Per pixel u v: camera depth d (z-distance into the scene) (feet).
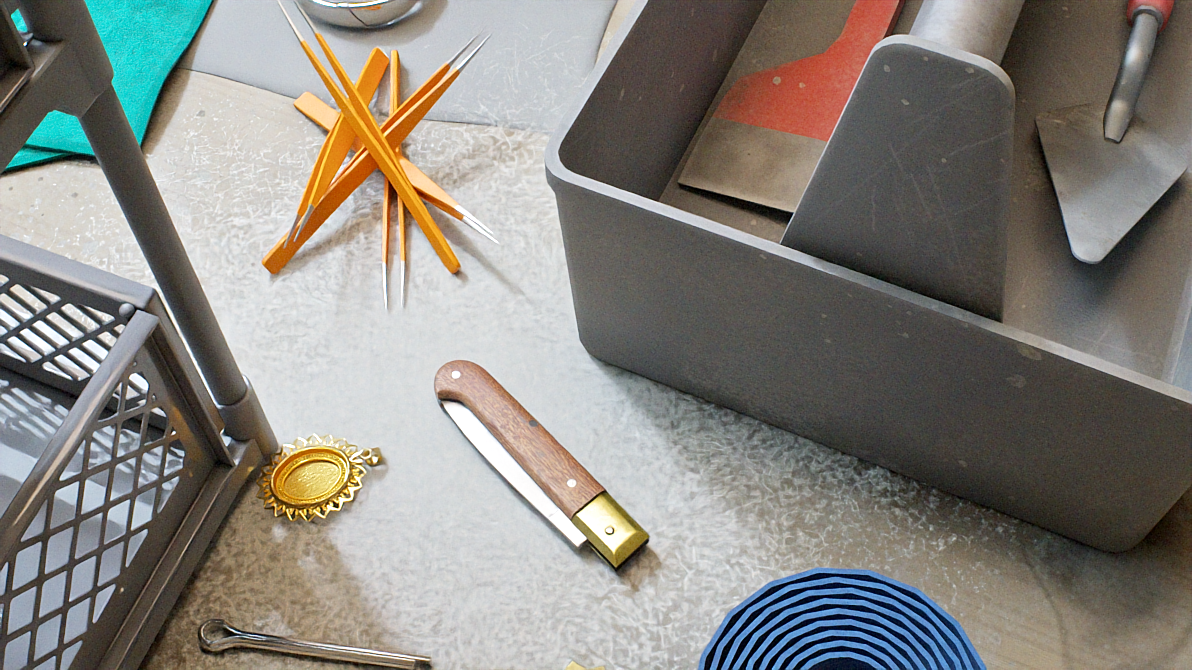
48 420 1.695
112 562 1.591
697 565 1.682
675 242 1.519
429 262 1.930
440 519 1.722
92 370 1.624
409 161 2.035
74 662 1.484
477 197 1.989
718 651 1.510
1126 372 1.363
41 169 2.049
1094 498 1.576
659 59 1.754
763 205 1.932
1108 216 1.796
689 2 1.793
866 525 1.710
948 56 1.157
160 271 1.414
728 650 1.546
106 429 1.686
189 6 2.200
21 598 1.568
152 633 1.603
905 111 1.231
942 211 1.315
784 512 1.723
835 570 1.557
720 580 1.671
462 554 1.697
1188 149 2.002
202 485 1.654
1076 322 1.845
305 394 1.822
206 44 2.173
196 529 1.628
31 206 2.011
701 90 1.979
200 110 2.101
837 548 1.695
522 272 1.918
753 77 2.044
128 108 2.061
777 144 1.972
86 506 1.630
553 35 2.161
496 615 1.654
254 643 1.623
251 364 1.855
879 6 2.082
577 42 2.152
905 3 2.169
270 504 1.738
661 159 1.904
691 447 1.768
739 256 1.479
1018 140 2.015
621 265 1.609
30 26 1.113
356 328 1.875
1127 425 1.428
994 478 1.639
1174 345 1.820
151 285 1.922
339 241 1.961
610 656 1.629
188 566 1.642
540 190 2.000
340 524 1.722
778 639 1.532
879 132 1.267
